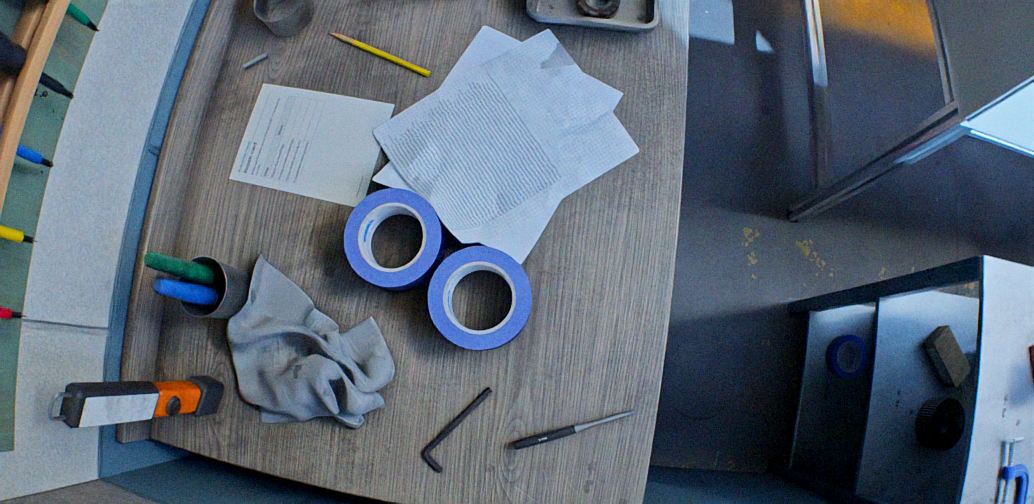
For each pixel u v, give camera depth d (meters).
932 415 1.026
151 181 0.694
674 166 0.753
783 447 1.566
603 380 0.718
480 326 0.729
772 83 1.716
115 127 0.593
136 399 0.521
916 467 1.069
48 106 0.432
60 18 0.365
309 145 0.765
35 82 0.357
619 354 0.722
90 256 0.583
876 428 1.085
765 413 1.581
